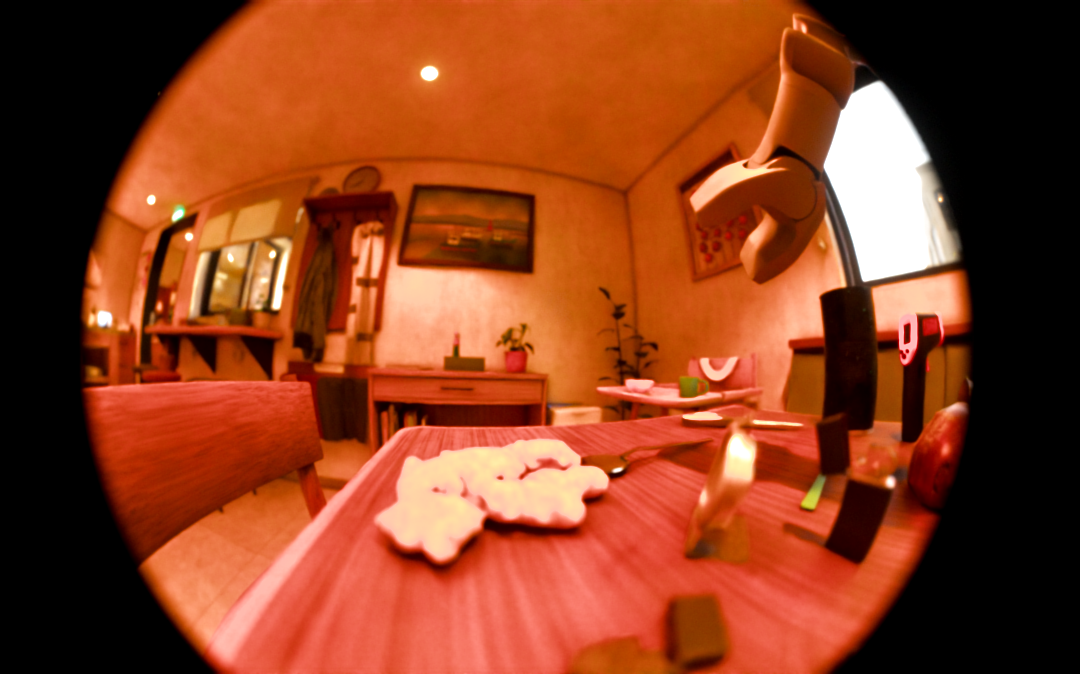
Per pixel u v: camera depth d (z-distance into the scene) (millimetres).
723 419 318
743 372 794
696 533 93
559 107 1024
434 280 1413
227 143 576
